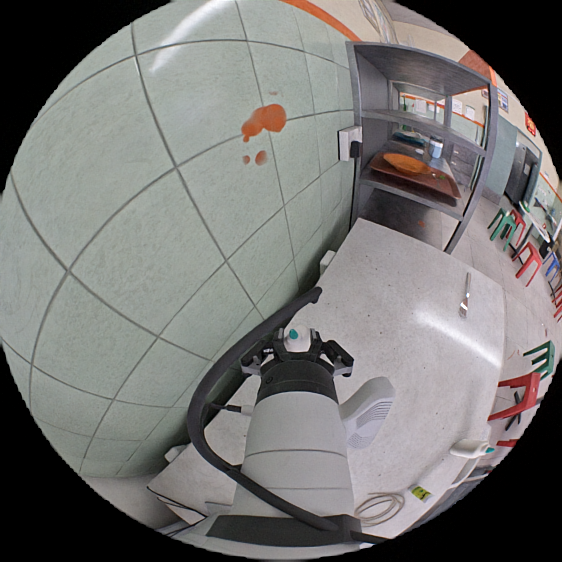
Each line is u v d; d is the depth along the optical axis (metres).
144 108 0.080
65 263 0.075
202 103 0.121
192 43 0.054
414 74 0.287
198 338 0.266
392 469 0.141
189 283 0.217
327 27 0.117
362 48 0.192
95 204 0.088
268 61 0.132
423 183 0.482
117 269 0.129
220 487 0.157
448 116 0.485
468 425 0.124
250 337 0.067
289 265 0.435
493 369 0.173
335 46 0.178
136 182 0.115
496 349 0.198
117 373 0.143
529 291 0.647
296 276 0.496
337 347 0.214
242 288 0.318
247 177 0.225
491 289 0.298
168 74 0.070
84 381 0.093
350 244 0.504
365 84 0.365
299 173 0.317
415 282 0.389
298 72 0.179
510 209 1.560
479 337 0.245
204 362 0.299
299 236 0.418
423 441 0.160
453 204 0.428
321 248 0.576
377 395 0.091
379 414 0.091
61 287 0.073
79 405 0.073
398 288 0.391
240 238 0.265
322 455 0.060
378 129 0.668
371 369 0.297
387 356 0.304
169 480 0.144
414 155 0.744
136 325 0.164
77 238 0.082
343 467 0.053
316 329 0.373
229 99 0.140
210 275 0.244
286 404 0.100
